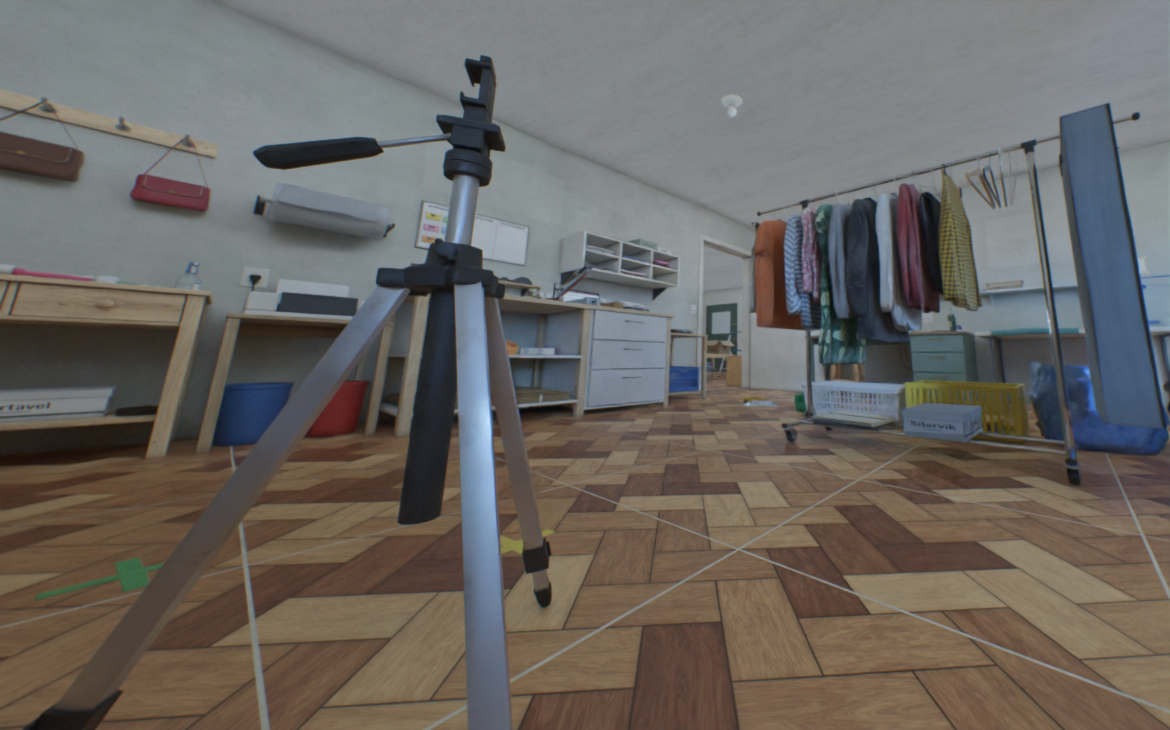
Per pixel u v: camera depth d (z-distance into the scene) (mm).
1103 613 575
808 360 1945
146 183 1636
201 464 1307
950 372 3155
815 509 962
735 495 1056
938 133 2933
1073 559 731
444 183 2536
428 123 2504
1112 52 2150
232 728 387
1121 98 2525
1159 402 1039
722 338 9490
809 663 476
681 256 4098
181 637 510
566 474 1231
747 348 4911
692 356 4065
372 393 1821
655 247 3458
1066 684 448
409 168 2403
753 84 2425
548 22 1988
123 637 308
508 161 2858
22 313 1236
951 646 506
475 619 274
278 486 1096
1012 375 3393
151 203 1693
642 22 1983
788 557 729
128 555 716
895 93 2496
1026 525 879
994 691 438
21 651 484
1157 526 880
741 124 2841
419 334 1853
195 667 462
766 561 714
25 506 939
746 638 517
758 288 1929
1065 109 2641
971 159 1630
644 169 3534
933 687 442
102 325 1472
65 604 575
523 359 2790
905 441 1770
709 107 2652
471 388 345
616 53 2187
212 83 1855
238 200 1878
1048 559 730
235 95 1905
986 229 3674
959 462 1415
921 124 2823
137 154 1680
